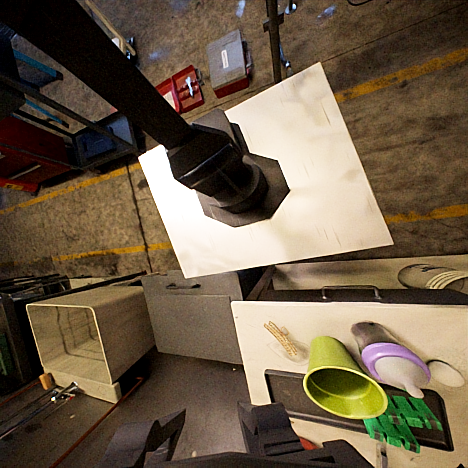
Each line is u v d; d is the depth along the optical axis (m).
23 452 0.564
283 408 0.100
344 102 1.027
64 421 0.657
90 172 1.807
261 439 0.085
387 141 0.983
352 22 0.973
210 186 0.257
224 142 0.194
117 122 1.411
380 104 0.974
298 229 0.331
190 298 0.732
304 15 1.042
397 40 0.921
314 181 0.312
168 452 0.105
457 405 0.303
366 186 0.288
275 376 0.406
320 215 0.316
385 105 0.968
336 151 0.296
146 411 0.660
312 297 0.441
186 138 0.179
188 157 0.198
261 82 1.164
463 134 0.881
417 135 0.938
